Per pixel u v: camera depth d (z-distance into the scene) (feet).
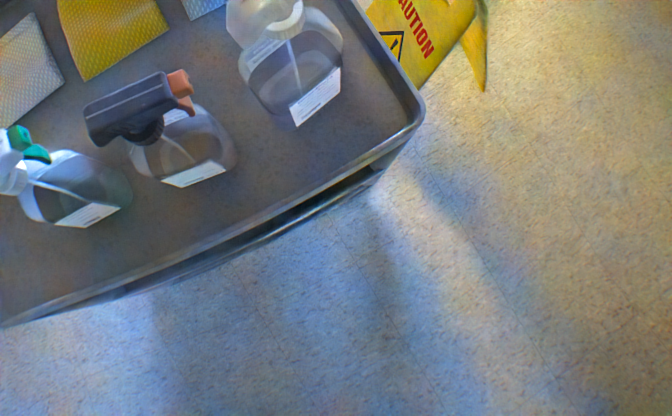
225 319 3.652
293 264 3.844
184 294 3.790
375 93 1.792
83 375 3.444
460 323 3.376
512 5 4.681
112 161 1.781
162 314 3.706
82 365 3.488
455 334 3.335
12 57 2.025
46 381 3.439
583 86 4.181
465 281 3.555
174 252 1.598
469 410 3.022
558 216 3.663
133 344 3.571
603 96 4.094
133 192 1.717
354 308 3.591
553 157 3.929
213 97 1.859
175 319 3.677
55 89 1.938
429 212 3.905
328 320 3.565
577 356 3.086
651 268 3.290
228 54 1.932
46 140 1.844
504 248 3.631
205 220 1.647
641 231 3.436
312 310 3.626
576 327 3.181
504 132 4.125
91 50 1.919
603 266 3.364
